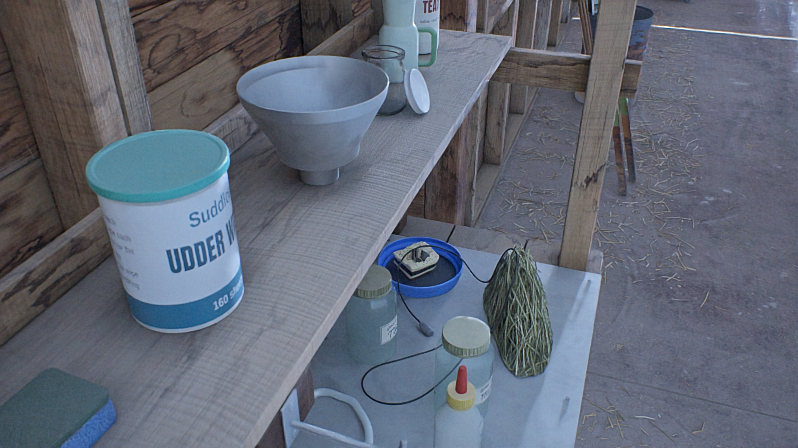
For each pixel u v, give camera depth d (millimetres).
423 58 1219
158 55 898
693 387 2161
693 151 3527
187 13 939
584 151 1312
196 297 600
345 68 862
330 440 1081
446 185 1955
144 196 530
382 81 818
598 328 2394
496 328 1271
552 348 1255
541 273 1445
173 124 957
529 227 2933
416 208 2032
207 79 1015
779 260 2729
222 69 1048
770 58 4694
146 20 863
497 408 1135
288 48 1238
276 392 557
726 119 3857
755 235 2878
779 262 2718
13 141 705
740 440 1988
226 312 631
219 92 1052
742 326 2401
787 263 2712
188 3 938
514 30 2995
